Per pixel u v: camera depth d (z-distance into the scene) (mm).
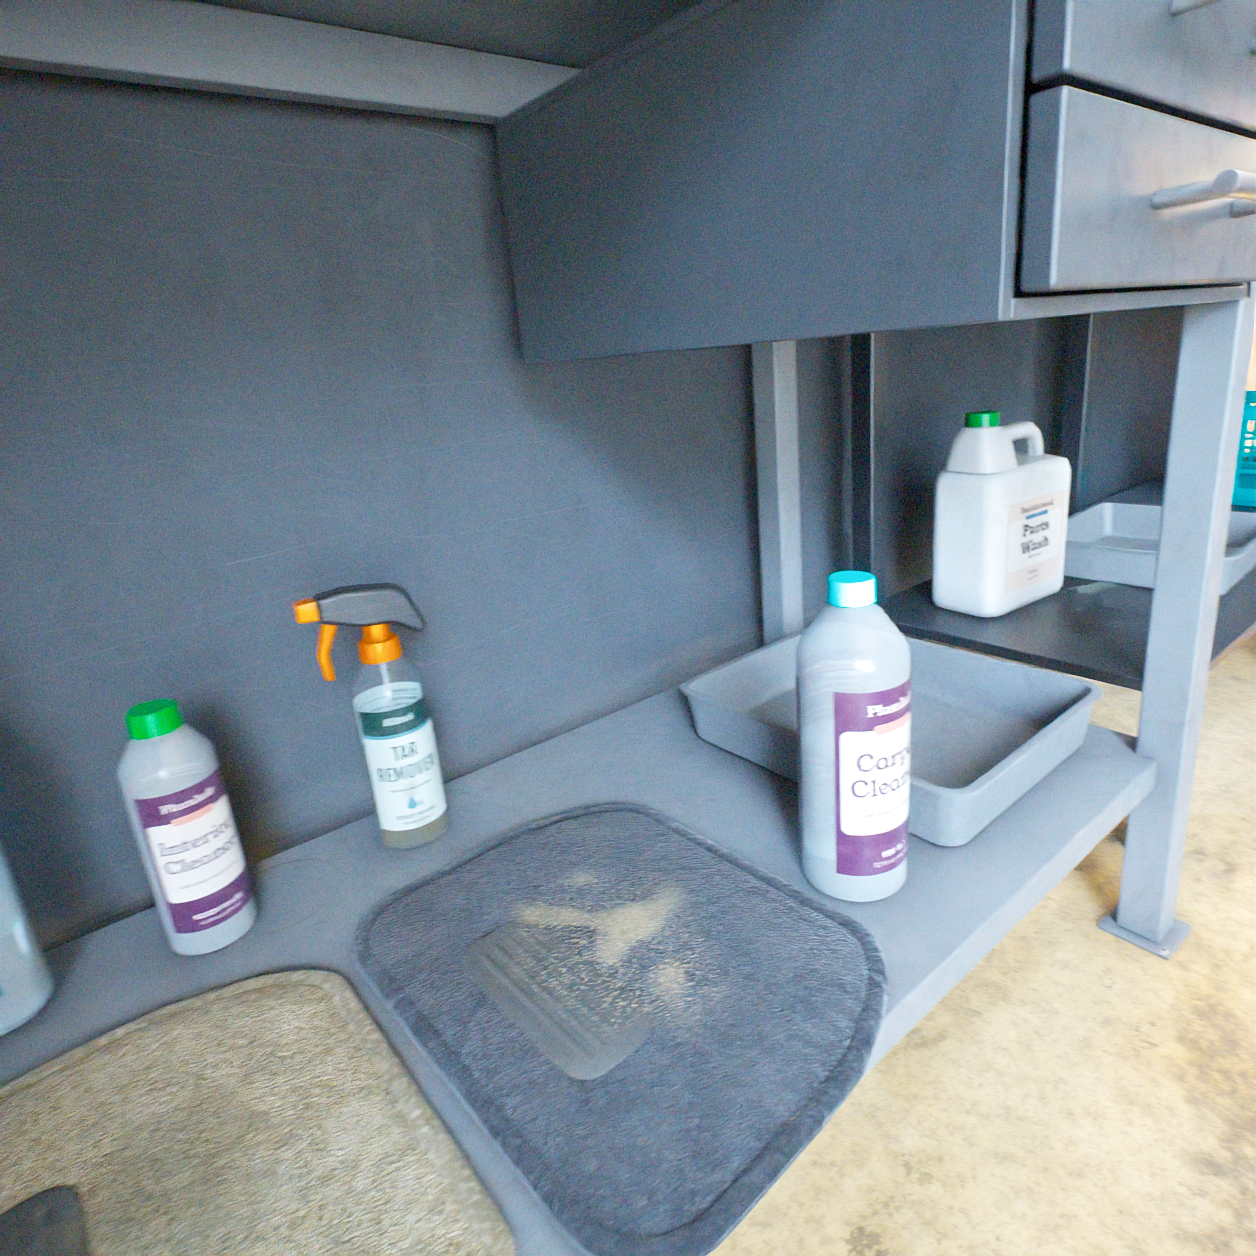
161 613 668
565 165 612
